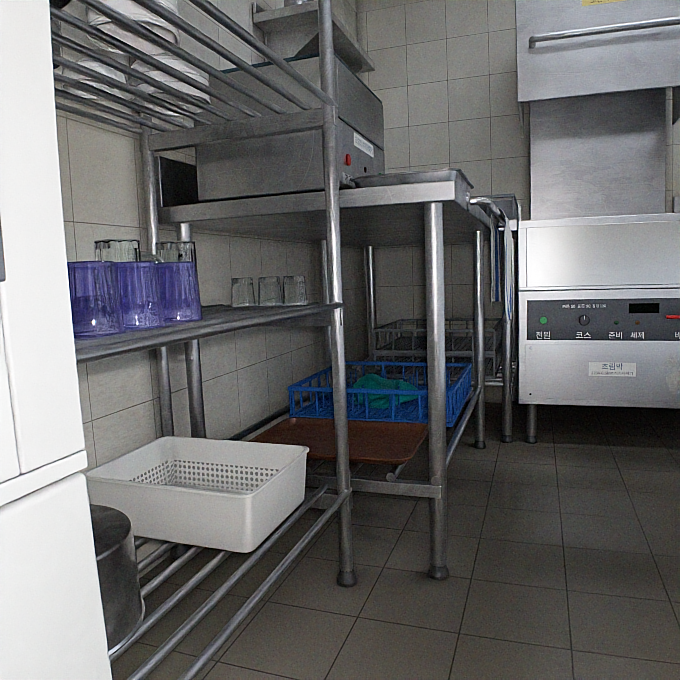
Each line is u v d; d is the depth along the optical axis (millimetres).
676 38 1799
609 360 1997
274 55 839
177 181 1363
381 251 2921
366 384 1853
